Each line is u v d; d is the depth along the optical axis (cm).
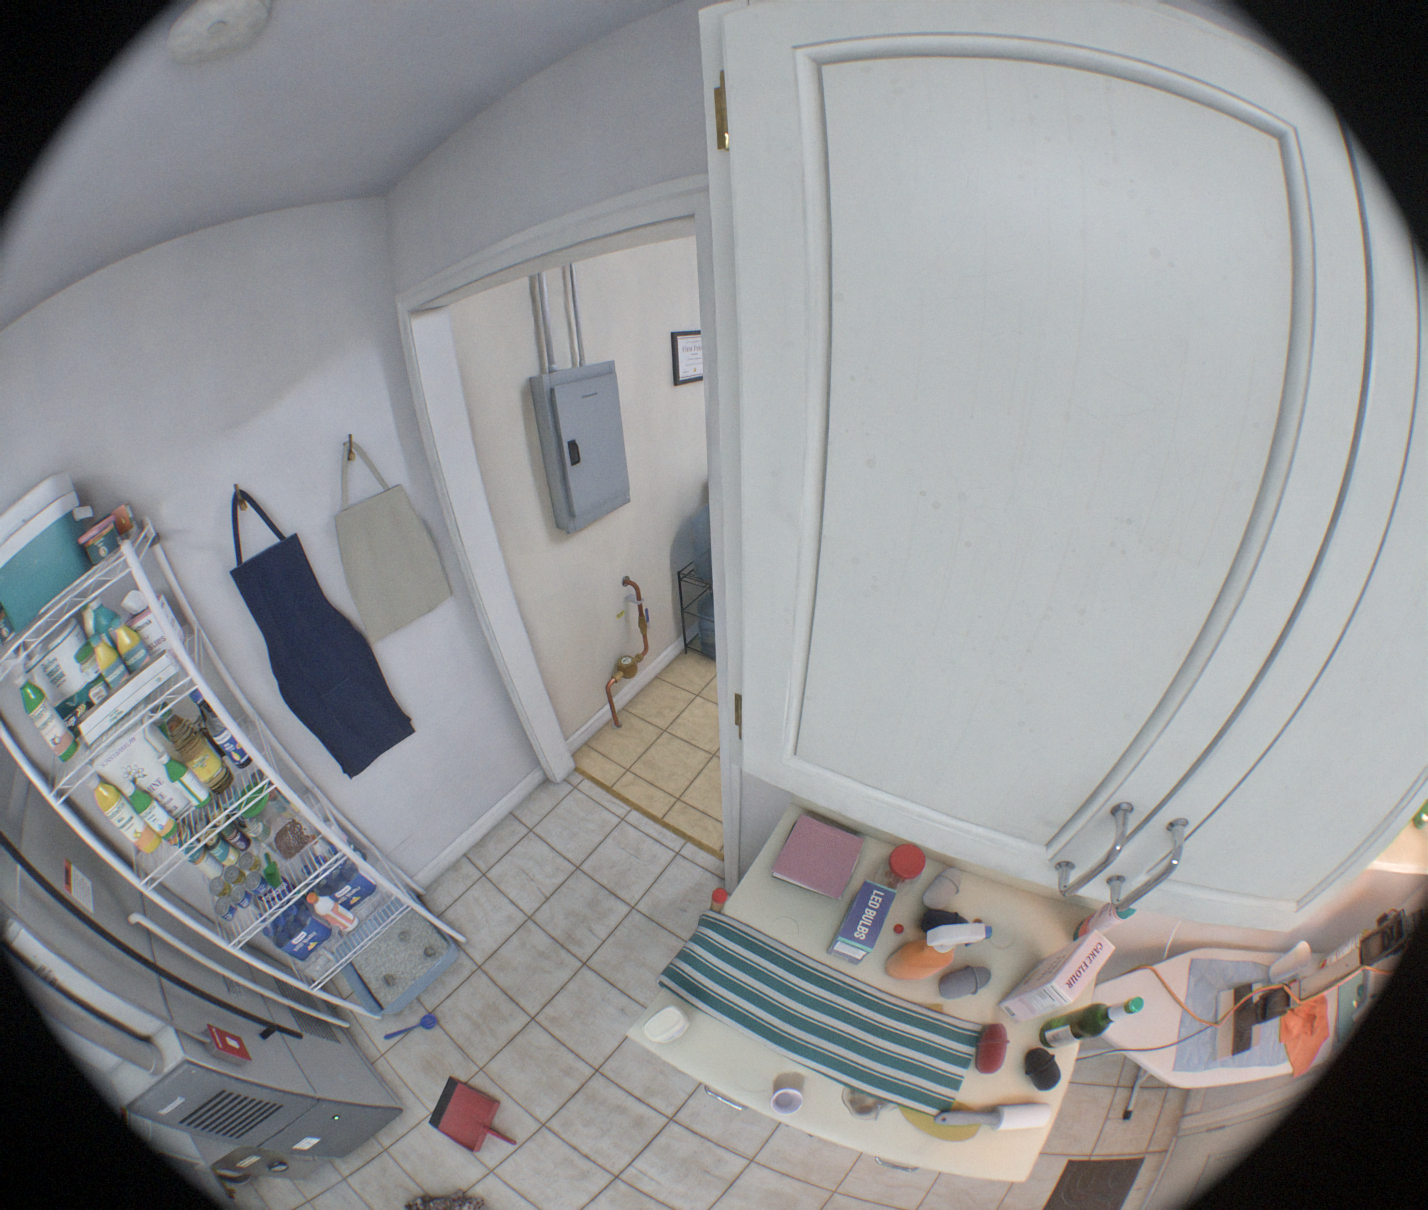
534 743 190.7
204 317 55.4
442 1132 63.3
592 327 163.2
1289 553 11.3
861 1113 40.3
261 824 85.9
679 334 203.9
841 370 23.7
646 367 195.8
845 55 13.0
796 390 25.1
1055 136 10.6
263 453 81.9
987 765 30.1
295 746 103.2
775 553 31.6
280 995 71.2
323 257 75.7
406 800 142.9
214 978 47.5
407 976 113.8
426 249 82.1
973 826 33.6
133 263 31.0
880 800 38.0
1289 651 12.3
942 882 73.8
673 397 218.0
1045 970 49.5
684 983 65.1
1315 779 11.4
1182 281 10.8
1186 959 42.5
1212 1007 28.0
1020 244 15.0
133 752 45.8
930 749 32.7
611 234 58.3
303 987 72.3
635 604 238.4
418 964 119.3
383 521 115.2
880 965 65.2
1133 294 12.8
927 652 29.1
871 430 24.5
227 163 28.8
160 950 34.5
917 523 25.5
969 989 54.1
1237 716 15.8
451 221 73.6
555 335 150.5
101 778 39.9
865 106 14.6
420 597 131.5
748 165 19.1
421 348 104.4
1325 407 7.1
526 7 26.2
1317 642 10.7
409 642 135.3
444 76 37.9
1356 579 7.8
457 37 28.5
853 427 25.0
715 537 75.7
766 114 16.8
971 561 24.6
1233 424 12.0
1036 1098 32.3
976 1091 38.3
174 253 40.1
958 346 19.5
